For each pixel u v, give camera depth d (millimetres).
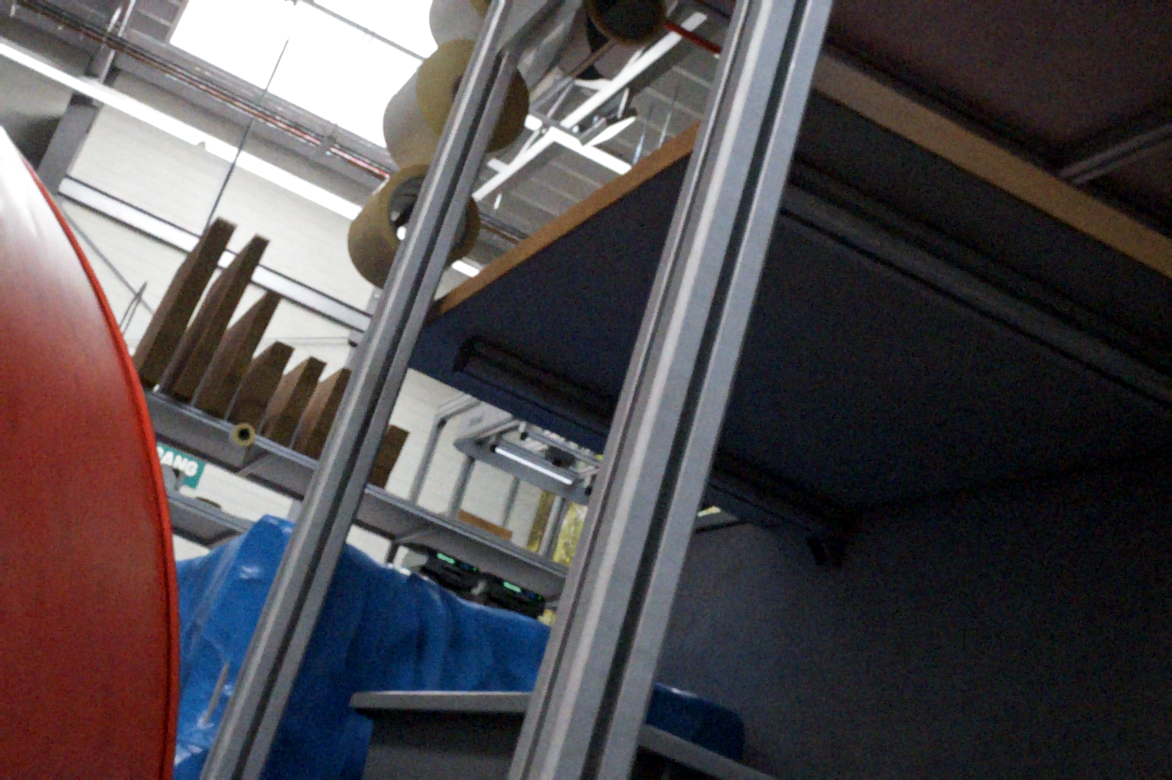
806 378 1147
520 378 1322
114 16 8372
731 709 1434
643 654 630
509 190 8660
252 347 5140
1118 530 1067
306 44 9868
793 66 747
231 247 10117
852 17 1501
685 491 658
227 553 1363
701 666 1521
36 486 320
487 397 1446
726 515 1606
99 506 382
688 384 675
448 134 1349
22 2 6241
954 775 1111
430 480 10125
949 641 1183
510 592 5318
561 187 9616
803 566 1427
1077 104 1505
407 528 5618
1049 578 1110
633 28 1589
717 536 1610
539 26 1471
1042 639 1089
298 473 5413
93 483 378
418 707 984
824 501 1382
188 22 9662
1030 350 983
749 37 752
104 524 384
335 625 1241
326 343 10152
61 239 459
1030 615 1111
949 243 885
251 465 5423
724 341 687
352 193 10538
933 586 1232
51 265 397
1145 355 920
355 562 1267
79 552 353
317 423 5212
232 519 5008
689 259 698
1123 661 1009
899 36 1503
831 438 1241
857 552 1354
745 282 701
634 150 9066
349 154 6492
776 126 733
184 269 5377
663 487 669
